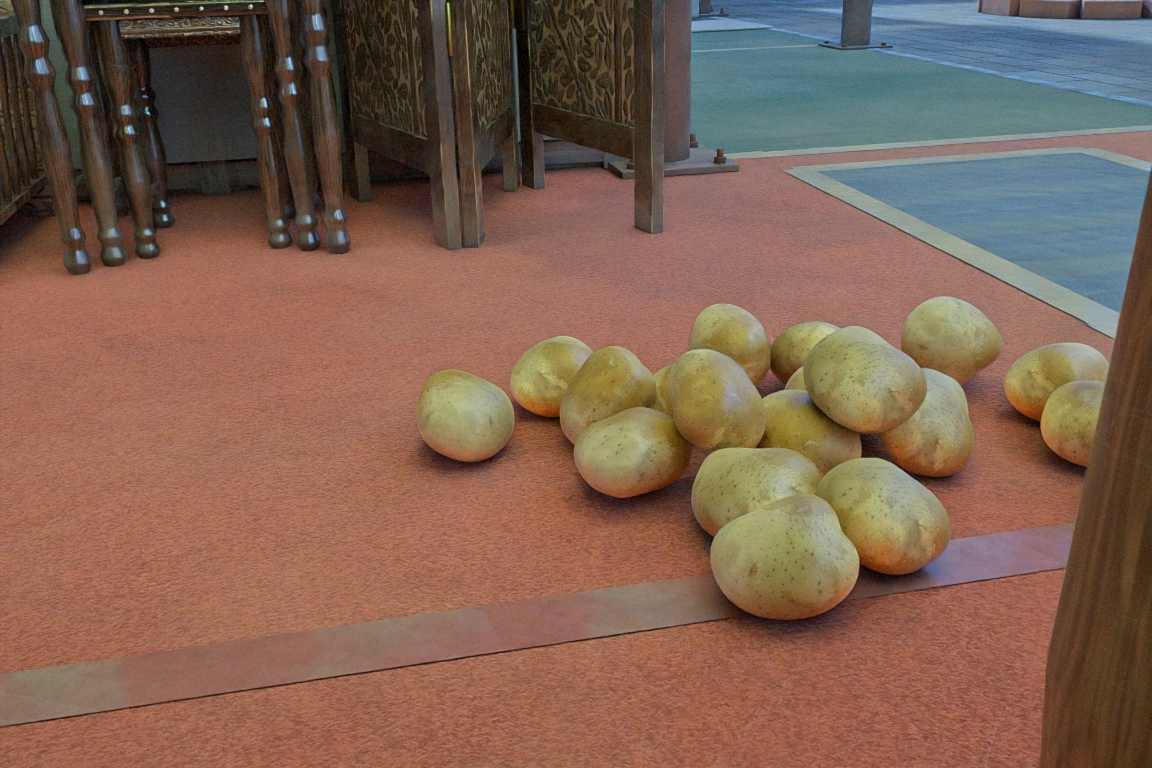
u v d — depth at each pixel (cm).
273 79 153.6
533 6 163.6
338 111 173.4
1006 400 93.6
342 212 140.7
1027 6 453.1
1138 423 21.7
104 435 91.6
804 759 54.0
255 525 76.9
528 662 61.7
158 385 101.7
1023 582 67.9
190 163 174.8
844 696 58.3
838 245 140.0
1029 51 337.9
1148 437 21.6
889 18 467.3
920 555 67.0
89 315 121.3
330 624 65.6
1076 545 24.0
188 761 54.9
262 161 140.9
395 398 97.4
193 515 78.5
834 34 406.0
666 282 127.3
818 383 75.6
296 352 108.8
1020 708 57.1
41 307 124.4
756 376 92.7
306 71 159.2
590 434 76.7
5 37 148.2
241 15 134.1
